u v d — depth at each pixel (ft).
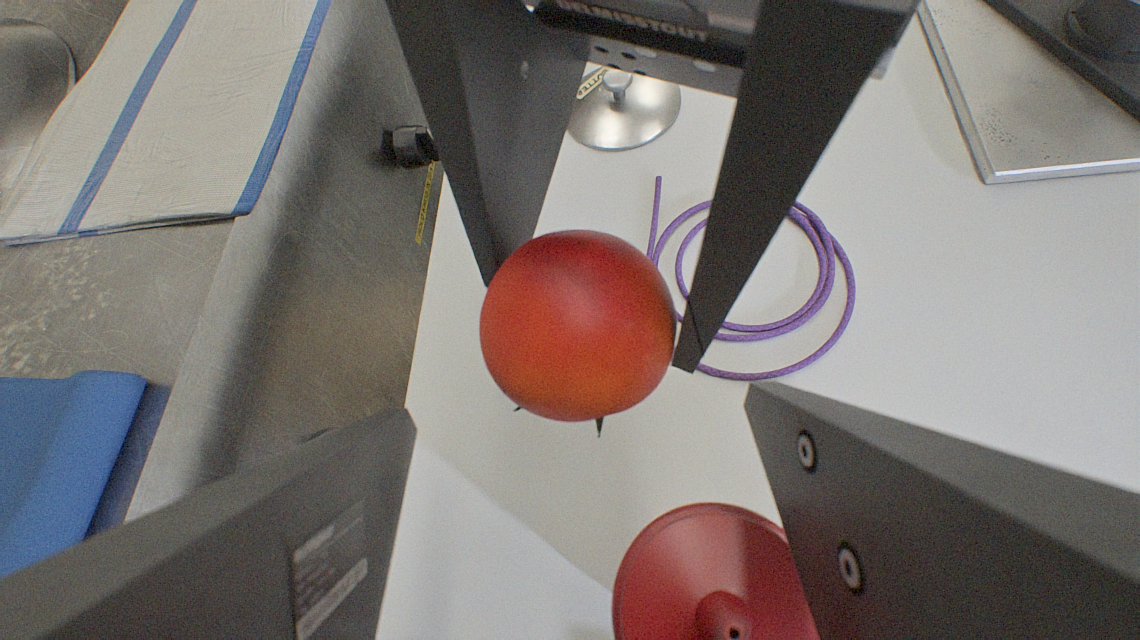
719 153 1.285
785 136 0.283
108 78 1.338
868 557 0.259
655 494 0.978
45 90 1.351
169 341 0.955
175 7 1.437
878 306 1.047
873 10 0.226
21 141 1.264
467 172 0.431
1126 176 1.062
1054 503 0.174
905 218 1.117
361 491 0.339
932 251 1.074
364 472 0.345
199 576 0.197
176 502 0.243
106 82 1.331
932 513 0.207
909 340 1.007
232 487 0.258
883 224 1.121
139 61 1.350
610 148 1.346
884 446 0.244
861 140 1.221
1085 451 0.875
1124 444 0.869
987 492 0.186
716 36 0.363
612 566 0.940
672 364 0.481
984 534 0.180
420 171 1.881
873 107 1.255
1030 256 1.031
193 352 0.950
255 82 1.204
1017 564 0.167
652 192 1.274
